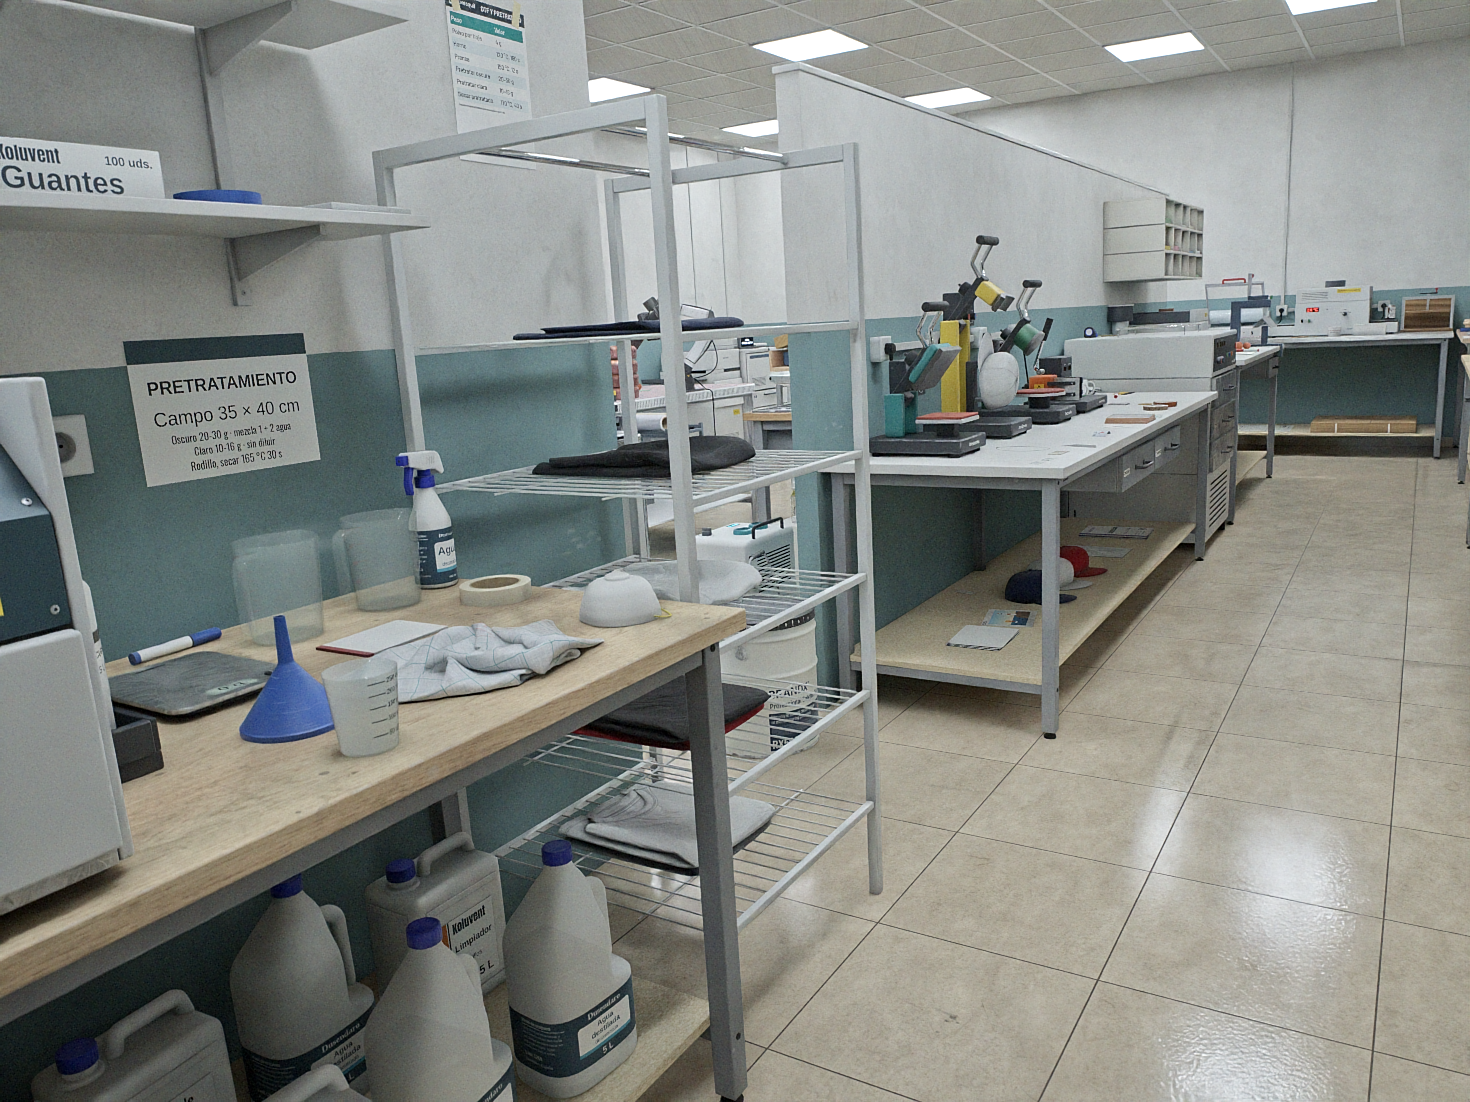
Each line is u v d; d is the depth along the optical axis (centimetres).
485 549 216.3
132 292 153.9
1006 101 938.7
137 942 87.8
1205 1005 191.3
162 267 157.3
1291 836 249.3
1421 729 305.0
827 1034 189.8
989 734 320.3
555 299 228.8
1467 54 779.7
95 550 151.9
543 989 150.0
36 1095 127.9
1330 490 680.2
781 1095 175.3
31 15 140.1
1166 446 419.2
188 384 161.7
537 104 220.4
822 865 249.1
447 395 205.3
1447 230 808.6
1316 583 464.9
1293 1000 191.1
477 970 144.2
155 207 131.2
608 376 245.3
